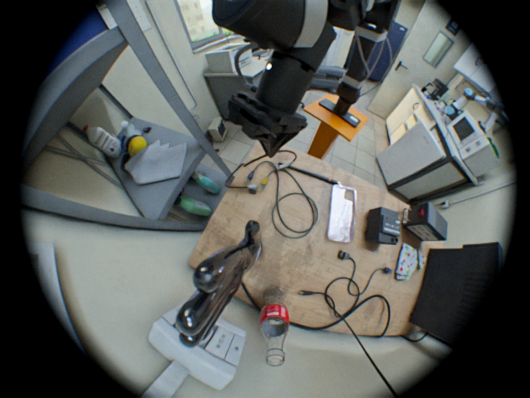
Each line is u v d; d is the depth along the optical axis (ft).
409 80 2.744
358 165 4.285
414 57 1.762
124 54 0.904
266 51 3.775
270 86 0.337
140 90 1.797
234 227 0.935
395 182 3.431
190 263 0.827
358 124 1.278
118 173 1.235
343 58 5.232
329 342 0.459
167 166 1.172
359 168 4.235
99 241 0.336
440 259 0.474
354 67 0.701
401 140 2.850
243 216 0.965
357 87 0.864
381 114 5.295
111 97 1.167
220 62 2.654
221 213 0.979
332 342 0.458
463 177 1.166
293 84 0.320
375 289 0.658
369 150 4.549
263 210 0.977
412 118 2.875
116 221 0.544
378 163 4.295
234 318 0.534
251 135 0.388
